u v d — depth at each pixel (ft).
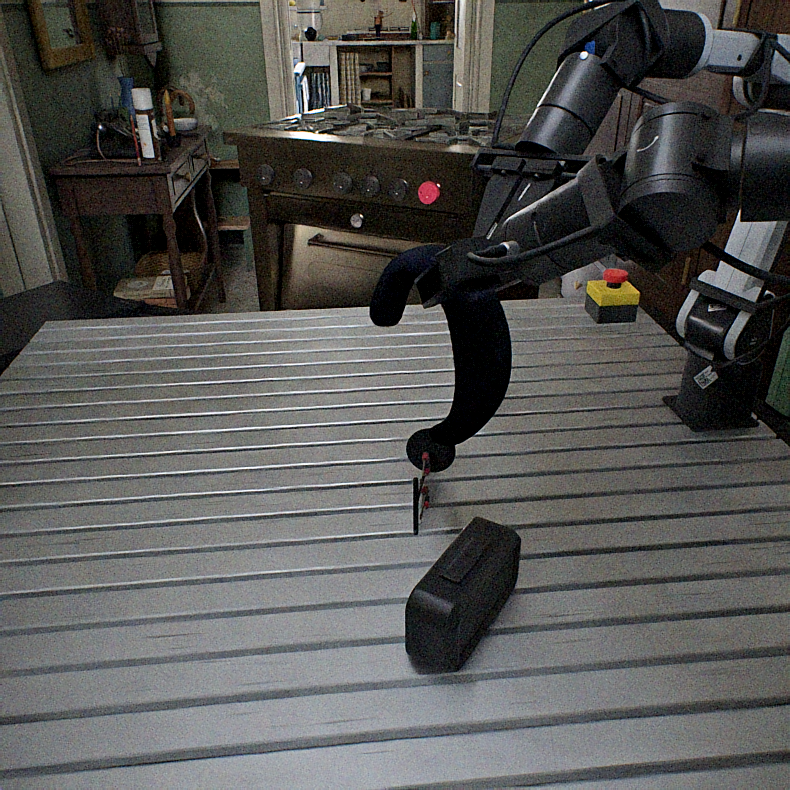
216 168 11.804
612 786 1.676
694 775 1.699
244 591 2.237
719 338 2.874
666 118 1.419
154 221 11.435
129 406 3.270
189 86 11.953
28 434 3.068
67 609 2.181
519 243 1.702
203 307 10.688
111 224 9.359
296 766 1.727
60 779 1.708
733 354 2.835
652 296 6.741
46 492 2.703
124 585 2.279
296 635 2.080
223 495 2.699
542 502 2.614
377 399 3.302
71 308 6.344
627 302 3.986
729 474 2.756
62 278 7.597
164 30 11.545
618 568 2.309
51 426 3.123
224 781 1.697
